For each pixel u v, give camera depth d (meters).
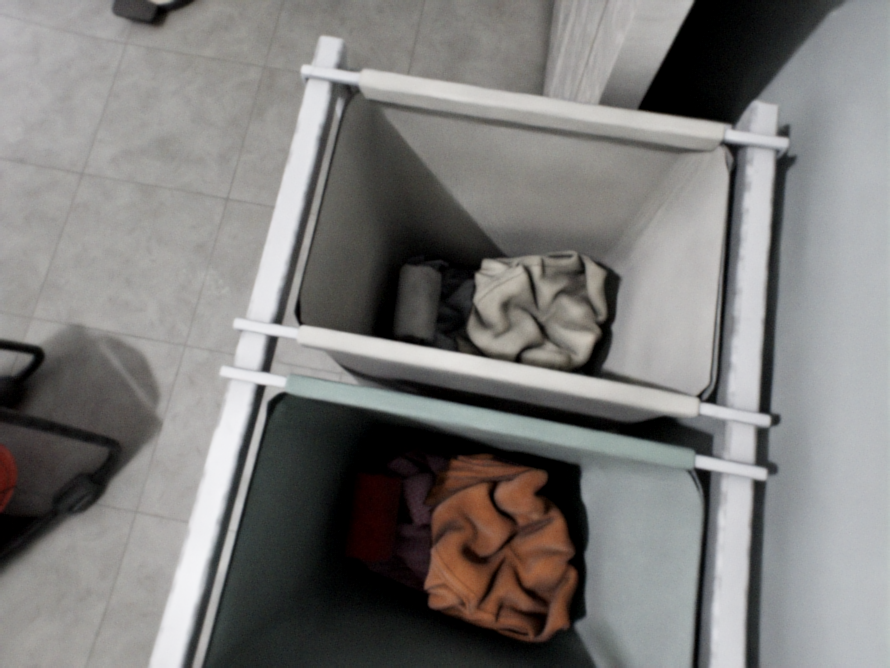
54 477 1.169
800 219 0.457
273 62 1.369
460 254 0.800
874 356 0.348
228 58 1.373
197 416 1.190
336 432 0.641
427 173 0.593
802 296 0.435
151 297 1.247
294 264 0.447
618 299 0.717
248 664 0.437
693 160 0.480
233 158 1.316
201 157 1.318
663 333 0.525
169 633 0.380
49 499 1.160
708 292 0.438
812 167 0.454
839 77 0.444
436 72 1.356
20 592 1.125
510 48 1.366
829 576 0.356
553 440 0.394
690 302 0.471
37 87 1.362
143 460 1.173
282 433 0.444
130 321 1.236
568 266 0.665
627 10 0.427
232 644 0.422
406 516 0.686
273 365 1.210
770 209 0.438
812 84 0.480
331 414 0.558
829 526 0.362
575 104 0.449
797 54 0.517
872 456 0.336
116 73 1.369
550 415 0.583
